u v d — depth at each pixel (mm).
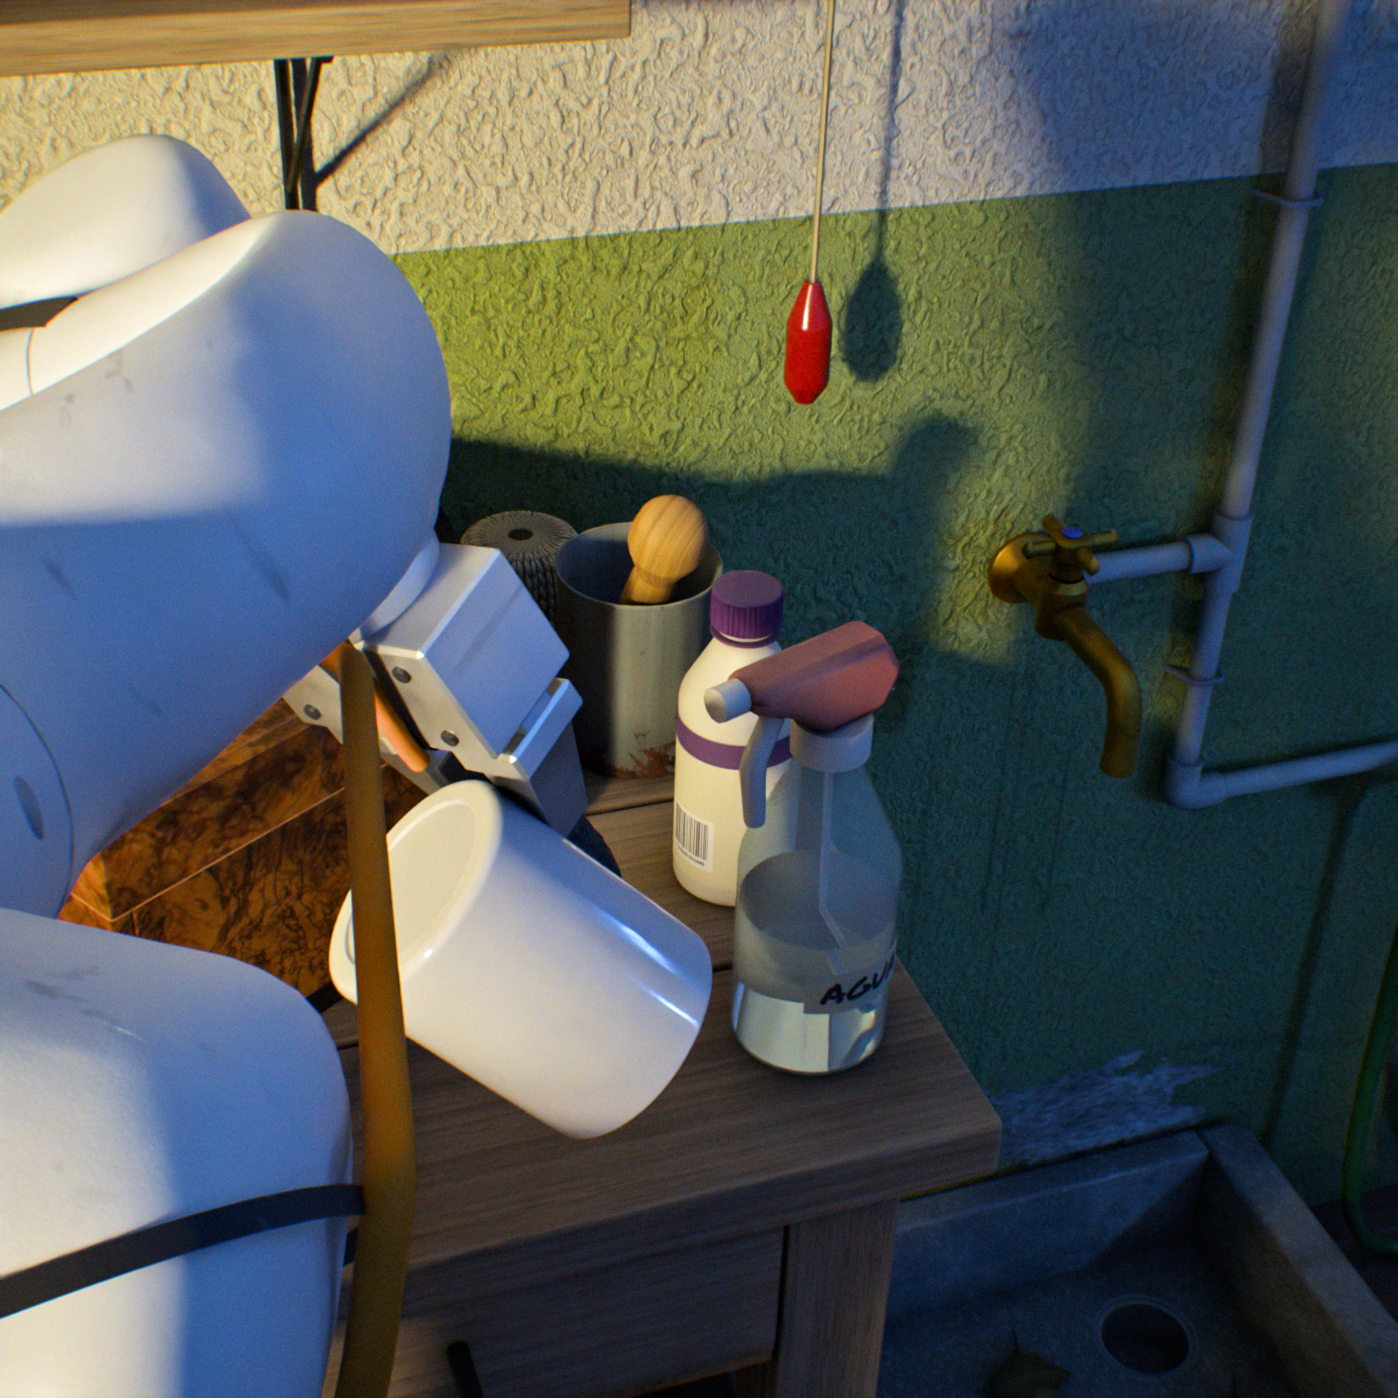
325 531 411
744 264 1256
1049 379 1378
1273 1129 1923
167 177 531
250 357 407
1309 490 1510
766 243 1253
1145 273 1358
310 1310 265
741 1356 969
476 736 620
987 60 1237
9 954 265
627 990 662
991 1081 1748
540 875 648
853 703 838
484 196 1177
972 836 1584
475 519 1288
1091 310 1360
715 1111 899
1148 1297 1842
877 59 1213
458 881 642
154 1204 245
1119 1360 1839
